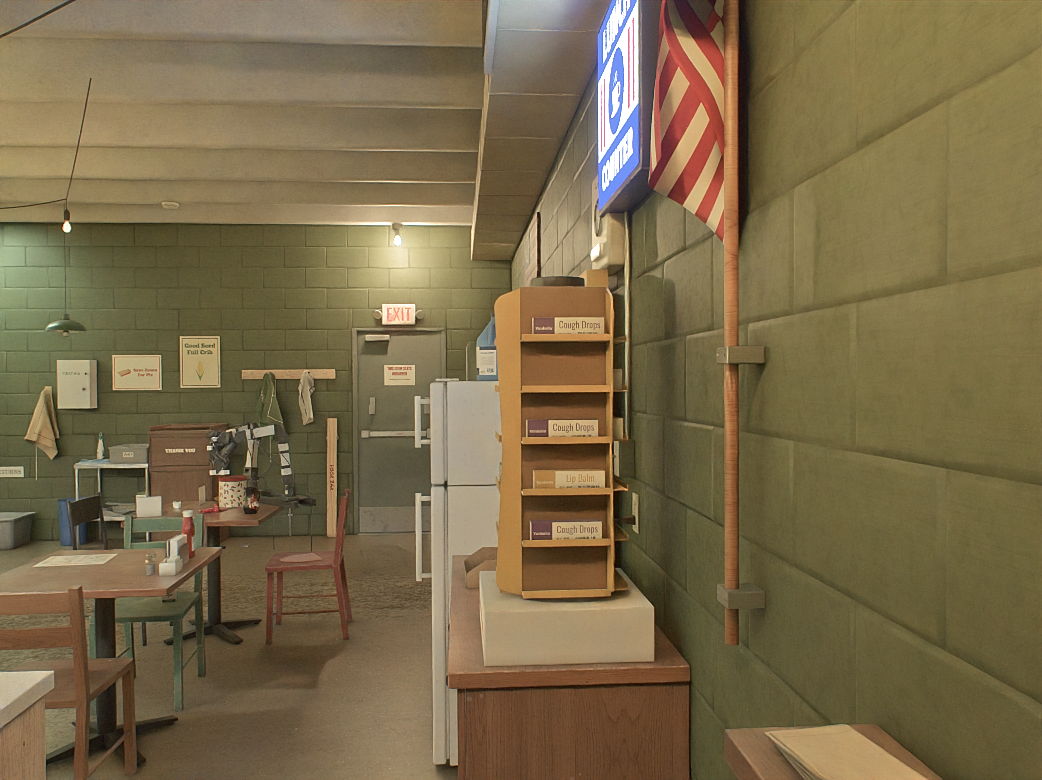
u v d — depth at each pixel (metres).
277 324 7.930
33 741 1.657
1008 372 0.787
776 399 1.363
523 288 1.955
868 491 1.057
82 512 4.834
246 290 7.905
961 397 0.860
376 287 7.989
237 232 7.890
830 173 1.158
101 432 7.835
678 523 1.976
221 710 3.746
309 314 7.949
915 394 0.947
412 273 8.010
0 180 6.521
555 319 1.918
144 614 3.734
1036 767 0.752
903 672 0.977
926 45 0.919
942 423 0.894
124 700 3.115
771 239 1.379
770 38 1.376
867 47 1.051
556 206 4.370
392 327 8.009
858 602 1.095
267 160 5.857
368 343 8.003
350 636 4.819
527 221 6.096
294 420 7.957
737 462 1.430
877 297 1.038
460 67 4.297
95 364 7.792
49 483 7.810
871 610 1.059
